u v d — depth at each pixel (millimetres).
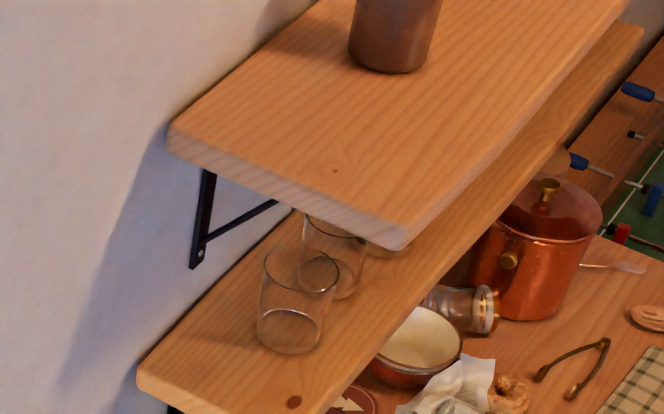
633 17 3089
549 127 1926
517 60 1449
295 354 1563
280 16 1462
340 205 1259
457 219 1762
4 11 1033
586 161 2816
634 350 2295
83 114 1202
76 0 1110
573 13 1528
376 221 1246
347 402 2127
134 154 1319
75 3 1111
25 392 1353
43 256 1258
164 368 1532
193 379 1523
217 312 1604
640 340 2314
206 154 1312
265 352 1562
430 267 1690
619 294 2396
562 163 2361
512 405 2143
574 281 2413
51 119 1161
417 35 1382
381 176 1286
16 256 1216
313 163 1293
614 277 2428
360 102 1372
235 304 1617
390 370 2131
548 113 1951
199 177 1473
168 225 1461
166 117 1342
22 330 1288
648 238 2762
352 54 1422
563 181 2301
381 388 2190
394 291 1653
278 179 1281
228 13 1353
